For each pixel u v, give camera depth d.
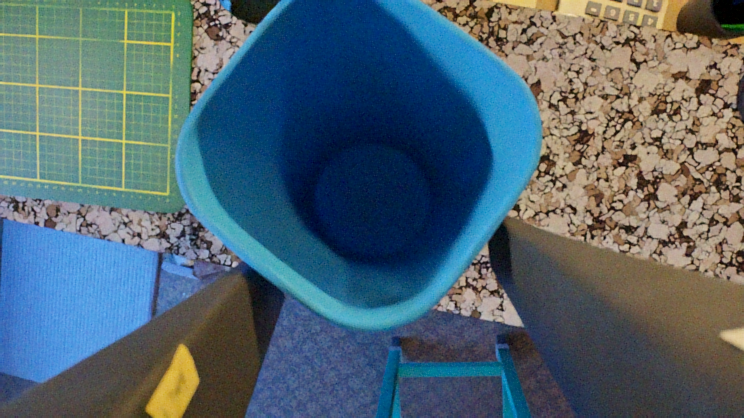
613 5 0.708
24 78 0.516
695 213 0.461
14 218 0.544
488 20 0.458
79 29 0.501
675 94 0.448
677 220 0.464
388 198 0.197
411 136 0.176
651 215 0.466
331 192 0.198
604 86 0.454
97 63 0.504
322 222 0.196
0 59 0.516
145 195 0.519
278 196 0.157
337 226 0.196
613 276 0.066
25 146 0.527
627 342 0.052
